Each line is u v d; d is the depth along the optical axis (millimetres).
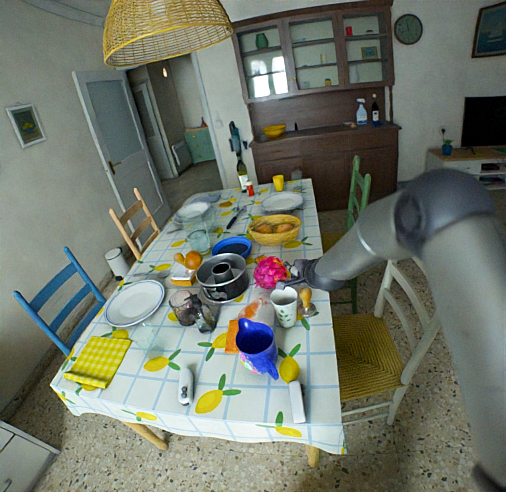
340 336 1055
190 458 1079
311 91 2364
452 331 168
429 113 2578
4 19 1451
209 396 627
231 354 731
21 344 1507
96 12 2149
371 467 912
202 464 1049
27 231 1680
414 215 203
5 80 1450
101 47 2435
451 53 2186
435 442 921
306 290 767
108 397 651
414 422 1026
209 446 1126
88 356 788
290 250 1120
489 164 2528
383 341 988
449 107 2494
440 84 2384
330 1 2130
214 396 625
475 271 157
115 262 2459
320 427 529
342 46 2095
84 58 2204
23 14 1564
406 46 2247
